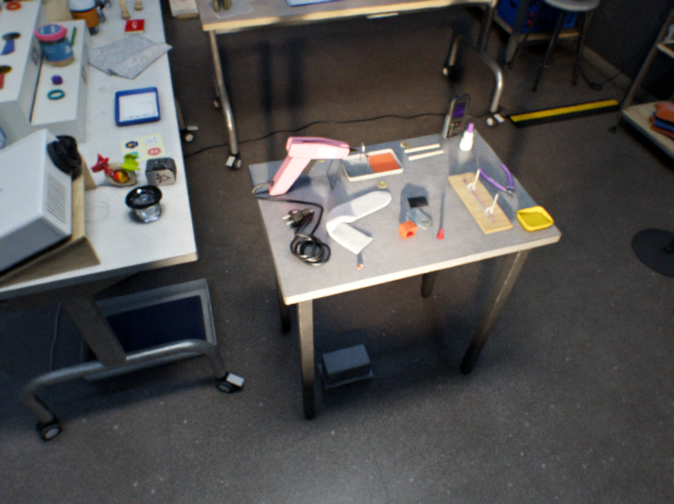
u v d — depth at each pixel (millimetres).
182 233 1133
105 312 1826
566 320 1863
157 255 1087
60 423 1549
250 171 1256
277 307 1866
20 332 1763
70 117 1299
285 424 1567
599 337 1816
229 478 1454
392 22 3550
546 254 2085
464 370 1669
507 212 1181
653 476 1491
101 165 1176
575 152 2570
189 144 2525
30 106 1314
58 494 1413
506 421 1593
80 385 1635
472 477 1475
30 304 1096
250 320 1824
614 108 2844
